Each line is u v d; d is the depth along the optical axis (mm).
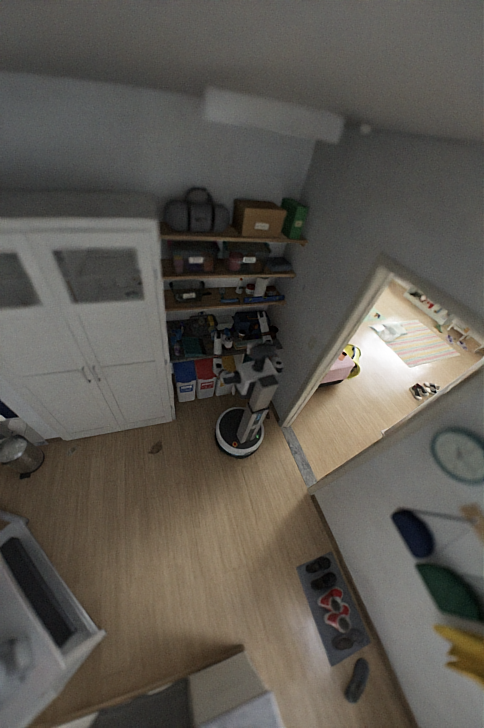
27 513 1855
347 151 1380
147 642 1453
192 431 2602
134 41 444
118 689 1278
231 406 2899
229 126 1431
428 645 1180
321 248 1738
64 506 1938
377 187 1233
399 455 1309
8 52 598
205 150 1493
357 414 3066
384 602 1485
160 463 2316
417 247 1085
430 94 429
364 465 1577
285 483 2341
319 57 382
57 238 1035
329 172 1549
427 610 1186
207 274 1862
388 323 4645
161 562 1779
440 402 1060
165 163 1485
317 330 1911
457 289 950
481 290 870
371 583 1593
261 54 424
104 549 1780
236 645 1501
